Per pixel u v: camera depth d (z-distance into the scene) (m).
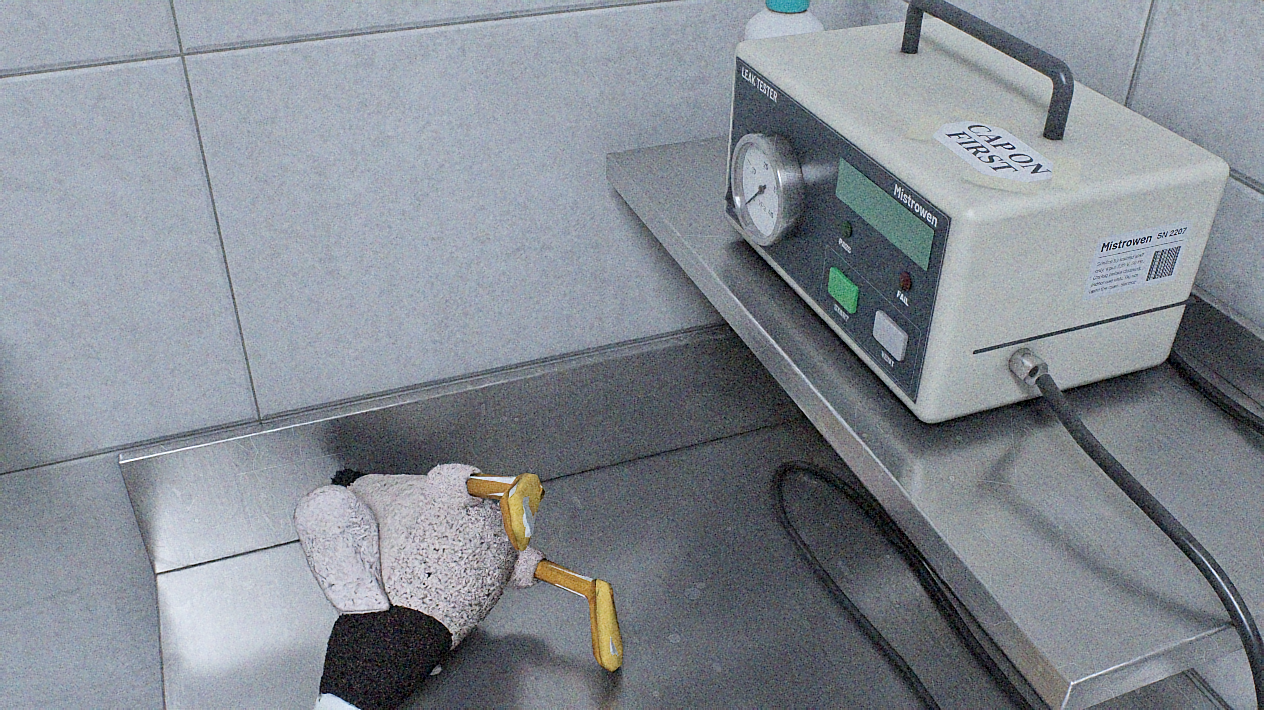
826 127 0.588
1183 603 0.476
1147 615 0.470
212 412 0.874
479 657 0.852
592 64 0.836
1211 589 0.482
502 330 0.934
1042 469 0.548
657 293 0.973
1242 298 0.605
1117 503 0.528
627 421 1.018
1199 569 0.473
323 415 0.901
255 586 0.908
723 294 0.689
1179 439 0.569
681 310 0.993
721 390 1.040
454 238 0.871
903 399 0.572
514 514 0.710
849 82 0.615
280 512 0.930
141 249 0.784
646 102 0.870
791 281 0.662
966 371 0.546
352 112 0.788
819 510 0.994
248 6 0.724
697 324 1.008
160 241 0.786
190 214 0.784
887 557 0.946
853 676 0.842
